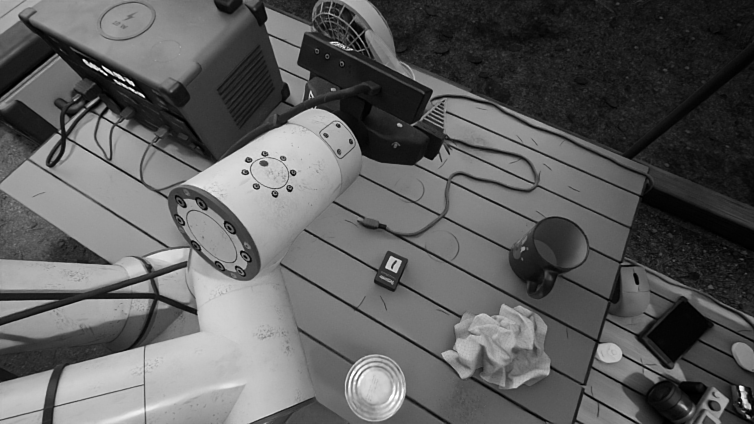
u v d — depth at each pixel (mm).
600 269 605
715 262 1345
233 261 248
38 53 743
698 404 698
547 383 535
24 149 1560
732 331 815
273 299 308
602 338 805
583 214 645
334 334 565
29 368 1208
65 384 228
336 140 293
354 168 313
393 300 585
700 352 793
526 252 540
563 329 566
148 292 424
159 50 518
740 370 778
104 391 230
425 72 1580
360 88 277
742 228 1307
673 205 1382
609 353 782
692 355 790
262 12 566
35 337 347
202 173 237
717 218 1327
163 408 240
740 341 801
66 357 1221
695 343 800
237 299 294
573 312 576
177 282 460
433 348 555
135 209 653
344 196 661
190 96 521
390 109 311
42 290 349
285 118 285
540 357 548
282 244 254
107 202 659
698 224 1395
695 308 820
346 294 589
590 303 582
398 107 307
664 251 1363
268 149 258
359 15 541
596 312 576
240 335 282
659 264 1342
